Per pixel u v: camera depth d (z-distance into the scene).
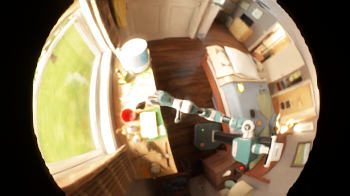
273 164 0.471
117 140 0.575
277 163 0.439
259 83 1.149
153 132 0.601
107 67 0.556
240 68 0.869
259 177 0.470
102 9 0.195
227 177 0.716
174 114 1.431
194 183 1.046
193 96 1.542
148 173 0.559
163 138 0.657
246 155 0.423
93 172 0.148
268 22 0.771
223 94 1.200
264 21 0.903
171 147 1.313
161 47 1.682
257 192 0.291
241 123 0.527
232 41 2.235
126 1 0.559
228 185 0.588
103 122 0.473
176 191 0.710
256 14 0.987
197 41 1.887
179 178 0.785
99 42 0.444
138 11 0.862
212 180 0.845
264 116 1.017
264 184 0.323
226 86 1.085
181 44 1.778
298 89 0.890
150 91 0.719
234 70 0.940
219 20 2.369
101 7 0.171
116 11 0.409
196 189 0.882
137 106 0.602
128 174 0.382
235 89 0.993
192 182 1.087
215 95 1.354
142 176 0.554
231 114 1.087
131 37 1.401
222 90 1.204
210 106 1.552
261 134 0.852
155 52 1.633
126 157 0.462
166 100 0.534
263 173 0.485
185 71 1.626
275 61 1.336
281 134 0.870
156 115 0.653
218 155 1.109
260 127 0.956
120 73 0.584
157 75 1.529
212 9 1.039
